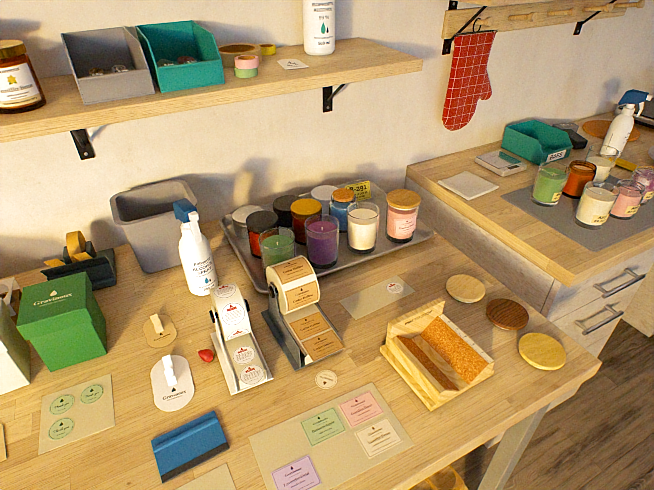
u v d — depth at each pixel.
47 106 0.659
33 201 0.907
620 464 1.470
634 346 1.883
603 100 1.680
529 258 1.023
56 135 0.861
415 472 0.593
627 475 1.439
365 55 0.894
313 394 0.696
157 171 0.999
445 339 0.743
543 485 1.419
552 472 1.452
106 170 0.943
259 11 0.914
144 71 0.670
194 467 0.603
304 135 1.132
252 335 0.717
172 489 0.579
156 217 0.857
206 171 1.056
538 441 1.542
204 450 0.619
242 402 0.686
